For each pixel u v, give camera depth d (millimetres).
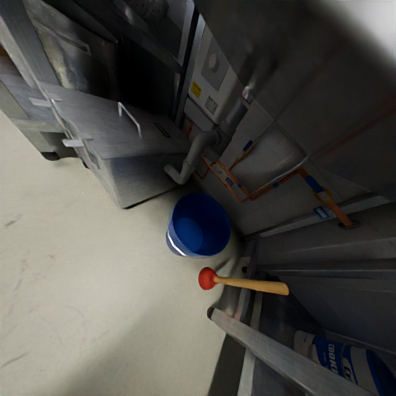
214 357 369
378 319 369
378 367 261
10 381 189
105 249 360
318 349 329
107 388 237
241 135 506
